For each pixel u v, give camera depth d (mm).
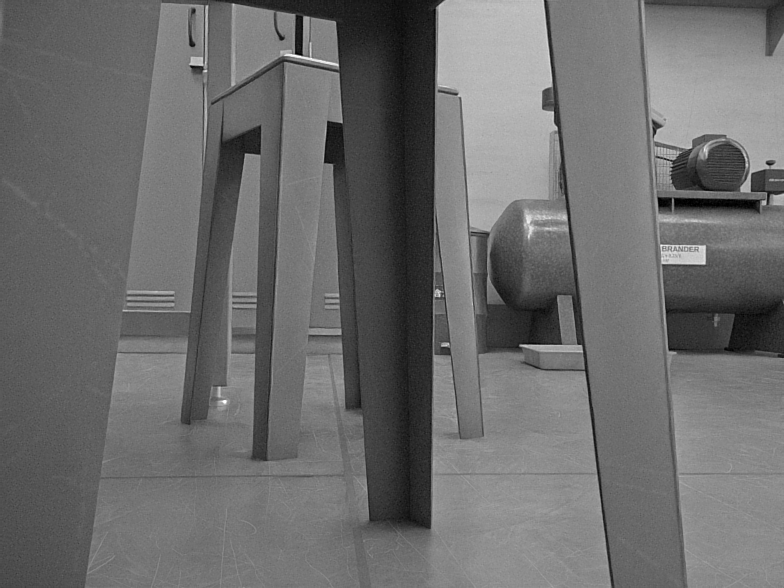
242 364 1957
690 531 589
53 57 252
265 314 843
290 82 855
